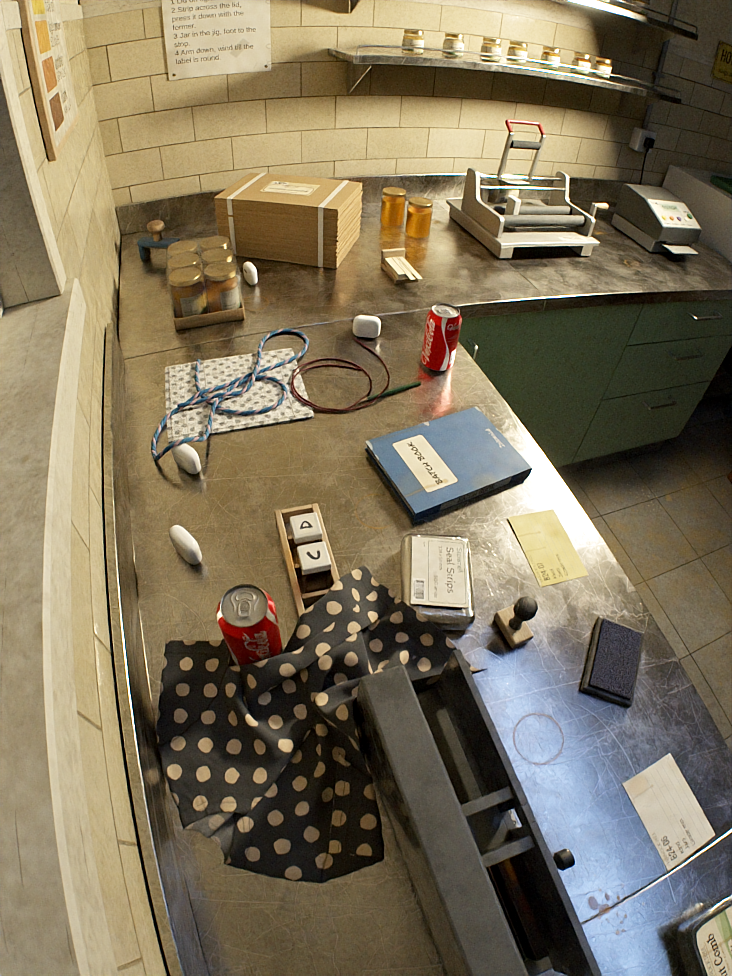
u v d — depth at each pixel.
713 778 0.510
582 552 0.725
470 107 1.377
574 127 1.493
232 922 0.427
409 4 1.097
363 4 1.076
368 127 1.362
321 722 0.557
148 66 1.063
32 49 0.467
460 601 0.629
